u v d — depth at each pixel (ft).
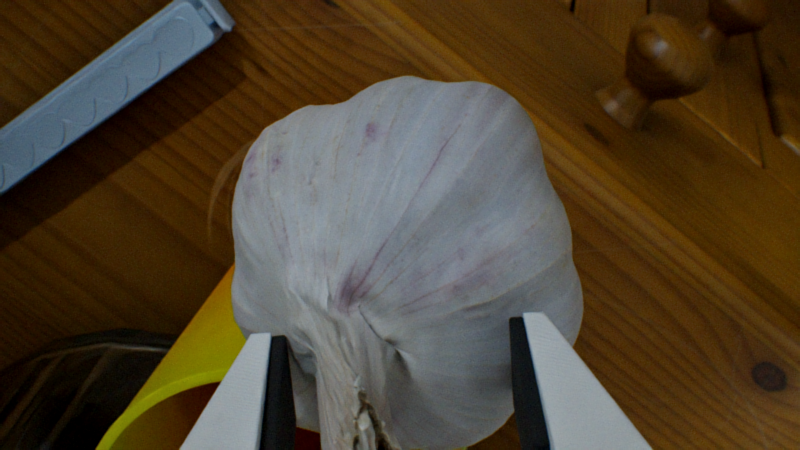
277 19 1.271
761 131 2.160
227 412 0.600
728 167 1.828
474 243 0.658
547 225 0.675
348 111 0.684
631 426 0.563
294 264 0.661
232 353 0.966
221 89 1.307
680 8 2.414
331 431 0.597
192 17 1.238
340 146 0.669
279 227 0.667
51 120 1.300
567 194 1.295
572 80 1.671
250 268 0.687
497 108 0.678
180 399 1.175
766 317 1.317
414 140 0.664
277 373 0.636
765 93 2.489
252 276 0.689
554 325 0.651
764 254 1.659
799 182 2.082
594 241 1.310
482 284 0.656
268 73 1.293
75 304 1.427
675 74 1.614
